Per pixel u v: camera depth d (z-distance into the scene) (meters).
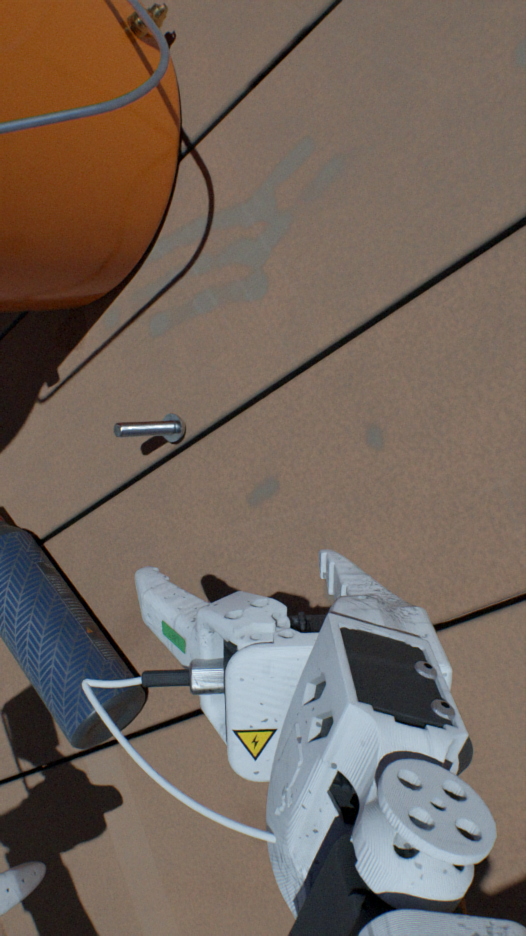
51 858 0.551
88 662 0.453
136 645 0.480
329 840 0.187
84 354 0.487
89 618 0.483
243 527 0.421
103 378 0.479
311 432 0.389
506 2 0.316
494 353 0.330
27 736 0.556
